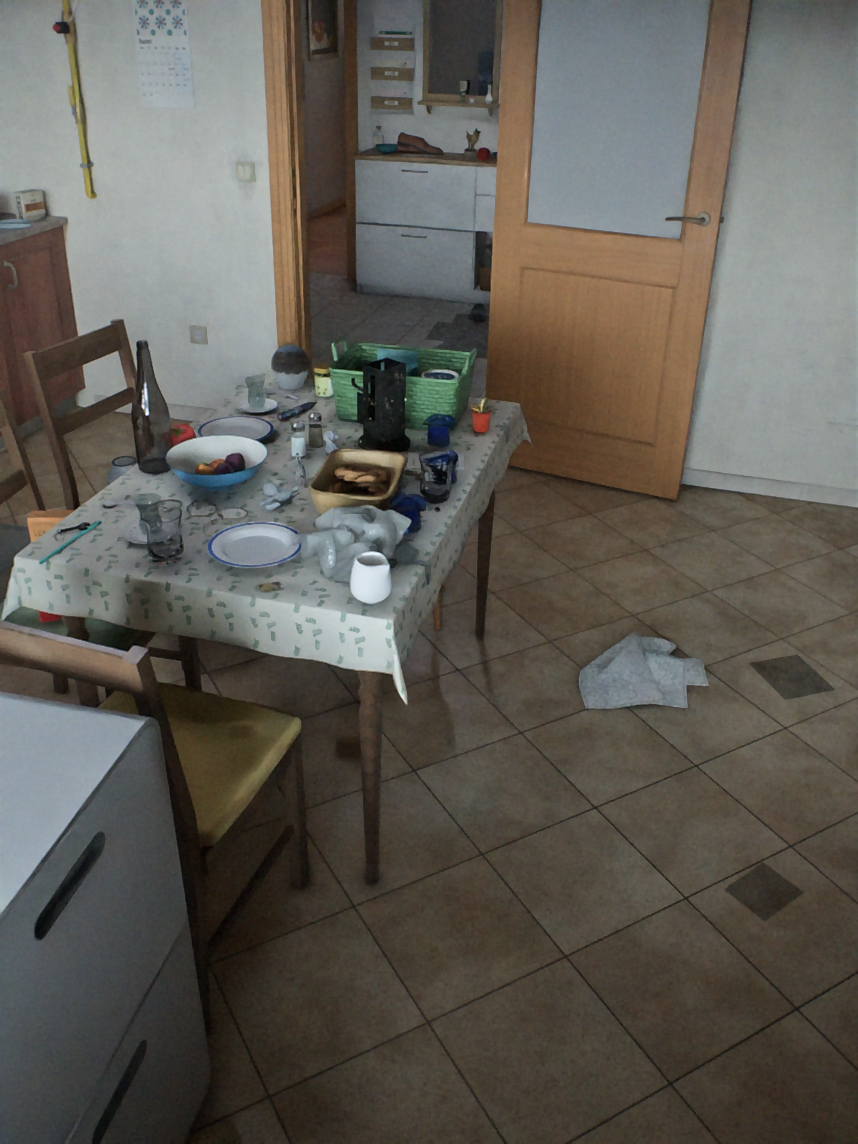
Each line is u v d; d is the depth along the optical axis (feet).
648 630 10.498
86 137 13.756
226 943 6.906
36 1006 3.815
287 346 9.369
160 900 4.875
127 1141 4.815
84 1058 4.264
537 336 13.066
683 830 7.946
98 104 13.484
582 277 12.457
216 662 9.848
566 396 13.259
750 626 10.599
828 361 12.465
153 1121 5.115
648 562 11.781
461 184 20.516
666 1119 5.837
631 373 12.726
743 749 8.832
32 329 14.208
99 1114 4.472
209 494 7.466
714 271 12.340
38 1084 3.895
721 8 10.462
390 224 21.321
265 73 12.631
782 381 12.740
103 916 4.290
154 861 4.750
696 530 12.527
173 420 15.449
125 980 4.585
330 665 9.842
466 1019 6.418
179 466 7.635
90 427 15.148
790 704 9.416
